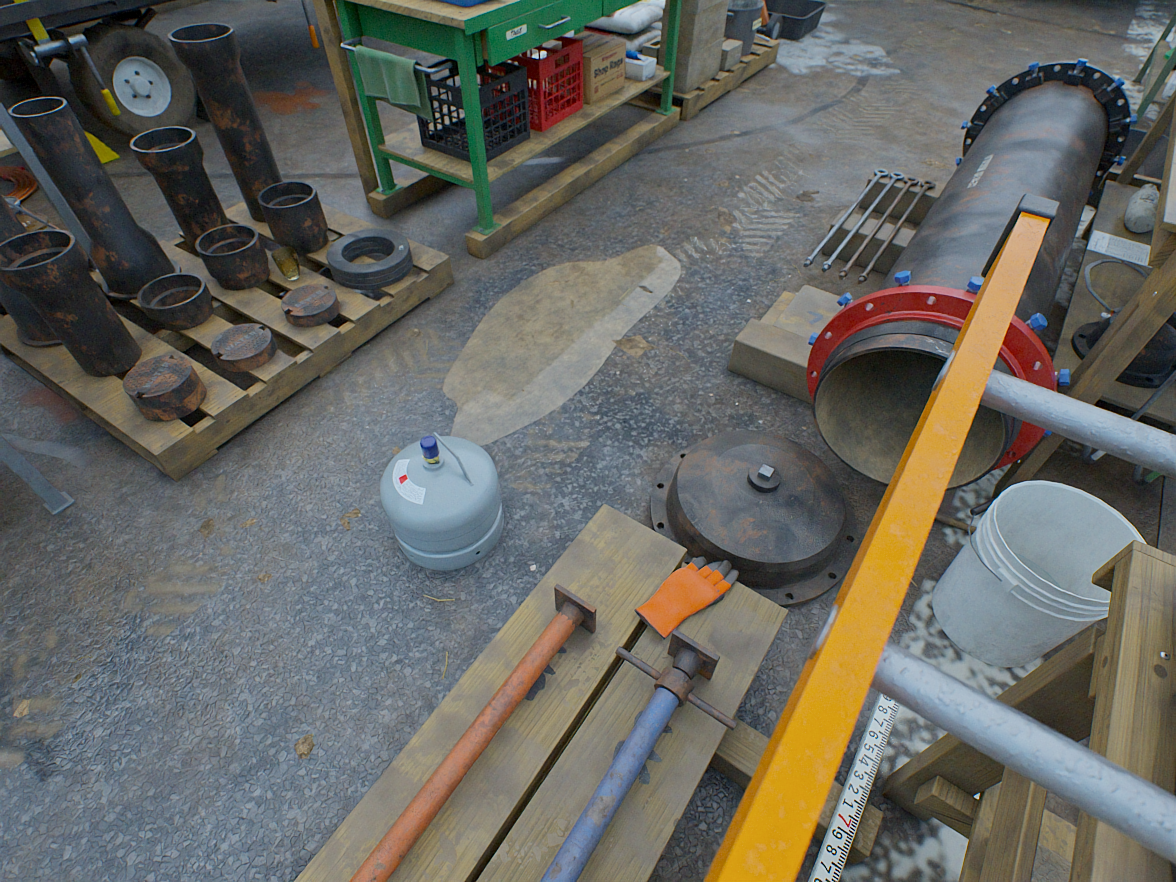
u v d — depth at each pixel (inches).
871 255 101.28
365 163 109.06
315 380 84.40
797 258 104.87
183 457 72.25
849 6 202.21
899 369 77.41
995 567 52.72
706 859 48.84
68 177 77.12
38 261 71.36
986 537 53.79
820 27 187.32
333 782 52.22
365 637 60.57
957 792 44.25
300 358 81.10
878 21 191.86
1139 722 25.54
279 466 74.52
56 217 111.88
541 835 42.96
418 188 115.54
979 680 58.20
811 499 64.22
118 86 123.65
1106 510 53.86
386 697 56.83
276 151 129.96
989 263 28.98
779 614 53.86
